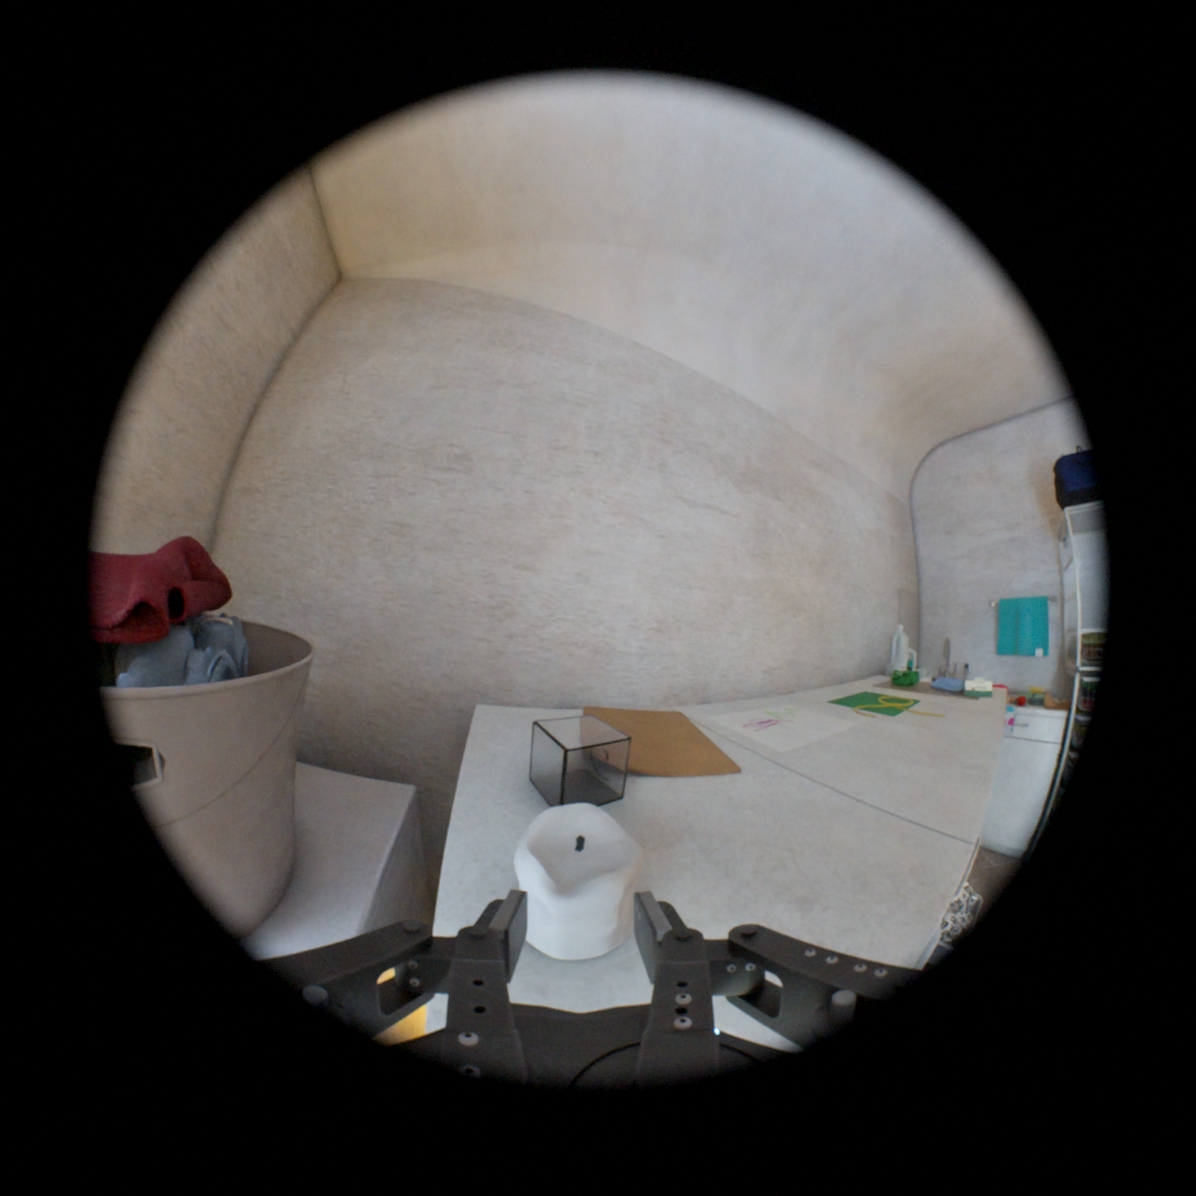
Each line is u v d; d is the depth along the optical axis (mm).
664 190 433
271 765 152
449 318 673
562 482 746
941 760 239
